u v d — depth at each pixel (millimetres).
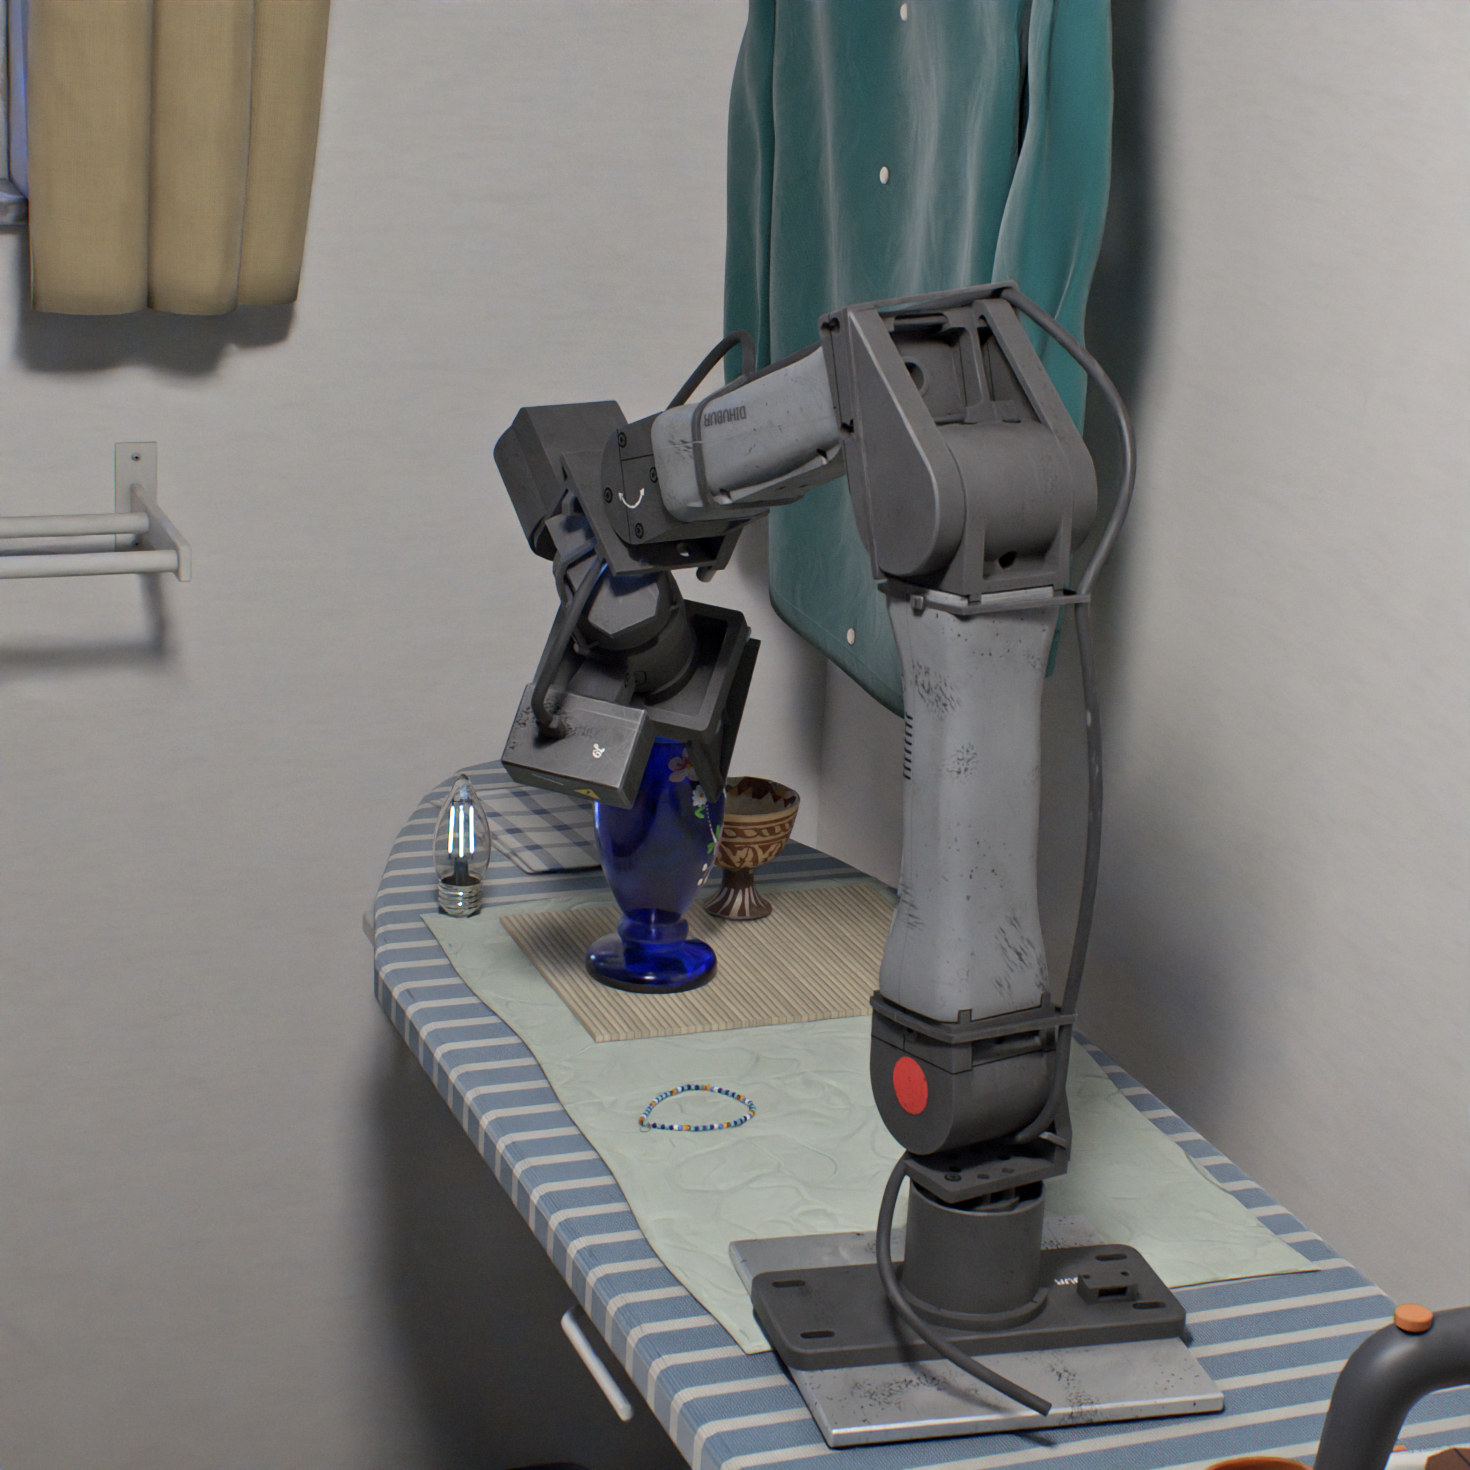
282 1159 2286
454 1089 1673
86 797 2153
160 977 2211
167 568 1952
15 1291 2237
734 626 1677
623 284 2193
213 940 2218
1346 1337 1444
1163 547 1842
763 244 1993
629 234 2184
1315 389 1675
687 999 1775
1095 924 1951
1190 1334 1438
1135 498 1871
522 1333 2404
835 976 1821
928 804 1357
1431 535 1579
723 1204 1538
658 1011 1756
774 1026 1756
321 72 1969
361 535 2173
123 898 2184
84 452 2085
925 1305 1396
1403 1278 1640
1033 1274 1402
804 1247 1478
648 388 2222
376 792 2232
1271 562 1727
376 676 2207
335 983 2262
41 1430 2276
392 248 2124
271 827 2210
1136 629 1879
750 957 1842
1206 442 1788
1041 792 2012
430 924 1875
